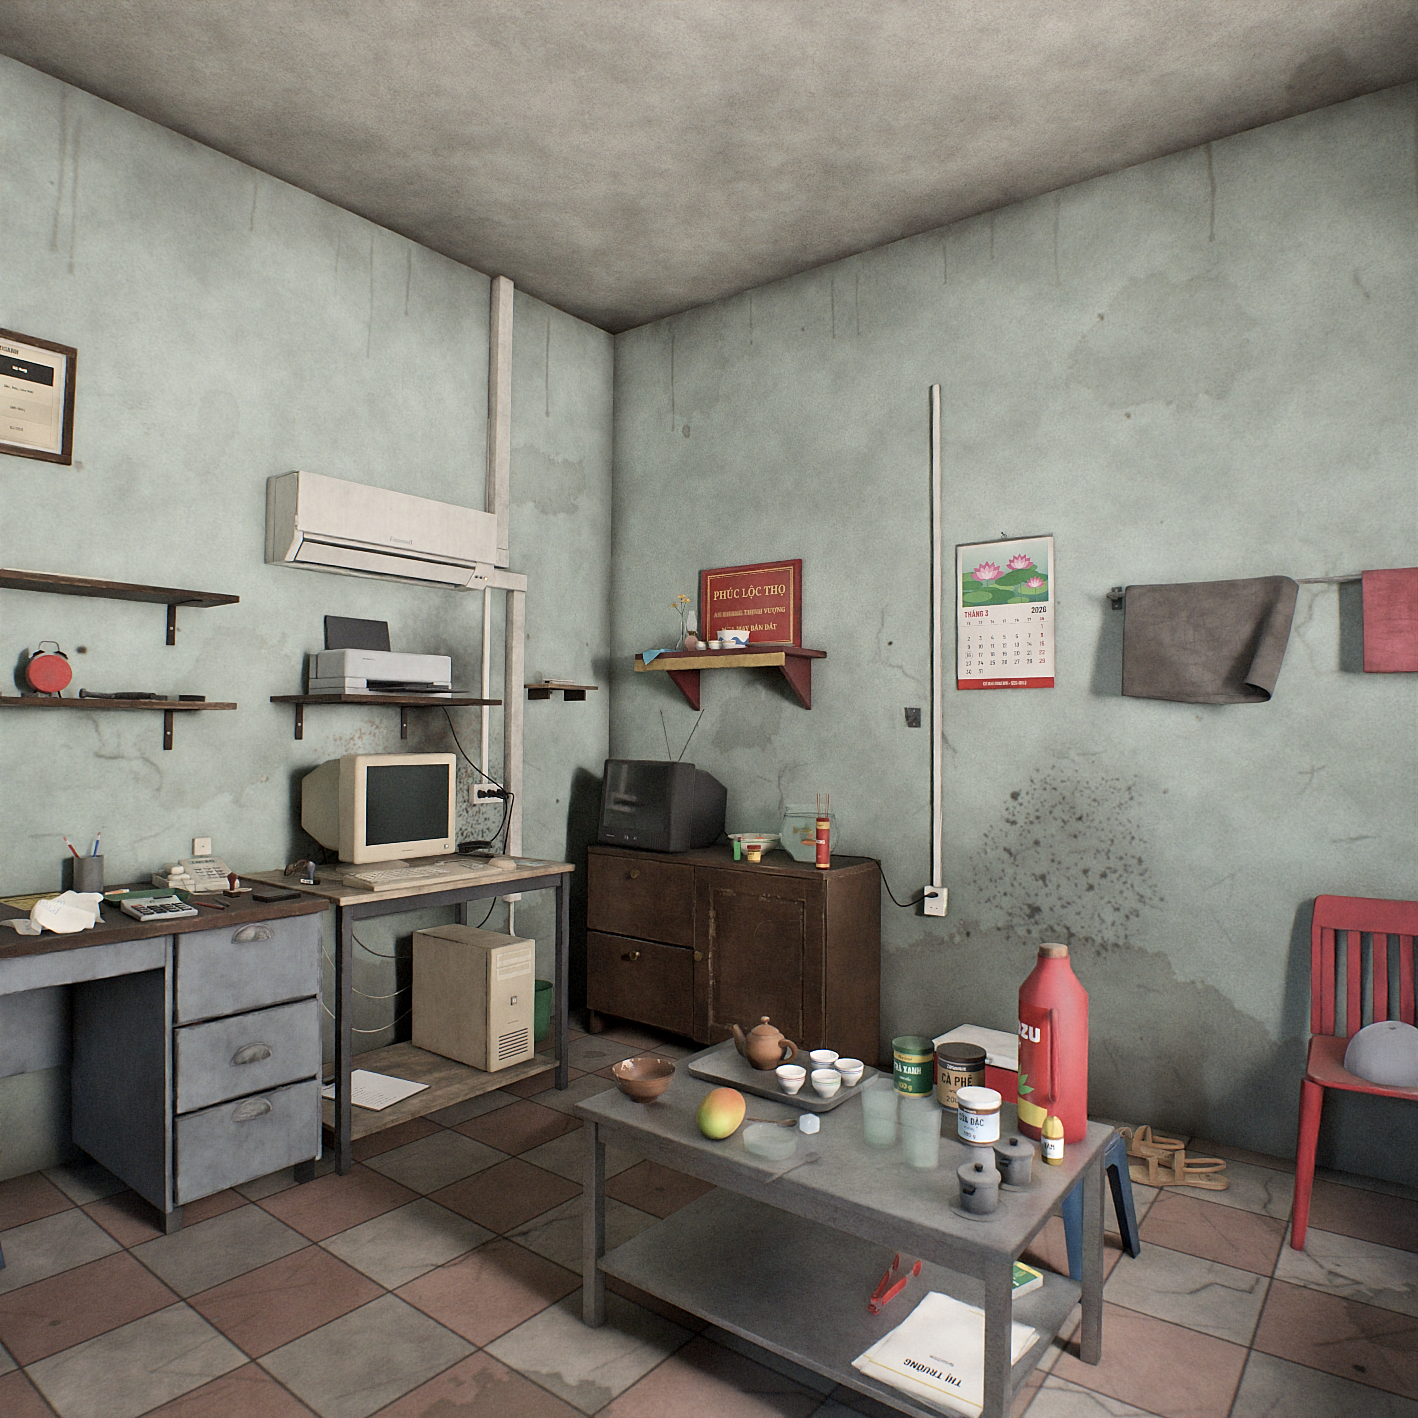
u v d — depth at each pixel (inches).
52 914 78.43
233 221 114.82
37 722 97.82
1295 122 104.63
